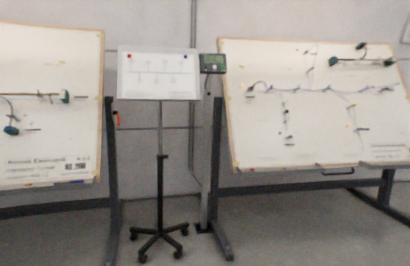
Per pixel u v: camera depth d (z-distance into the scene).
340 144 1.750
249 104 1.707
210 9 2.019
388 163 1.766
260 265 1.547
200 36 2.050
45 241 1.724
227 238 1.777
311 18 2.213
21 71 1.477
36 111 1.426
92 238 1.749
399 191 2.609
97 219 1.962
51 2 1.791
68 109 1.463
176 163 2.258
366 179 2.165
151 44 1.985
